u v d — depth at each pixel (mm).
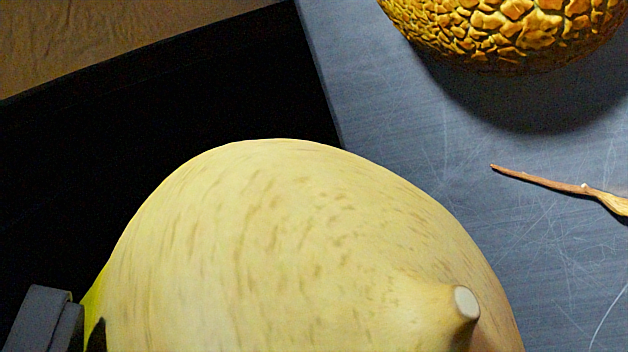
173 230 80
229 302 73
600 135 261
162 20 216
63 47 175
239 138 1481
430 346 74
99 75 414
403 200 99
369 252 81
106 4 193
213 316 72
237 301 73
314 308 74
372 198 92
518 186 283
